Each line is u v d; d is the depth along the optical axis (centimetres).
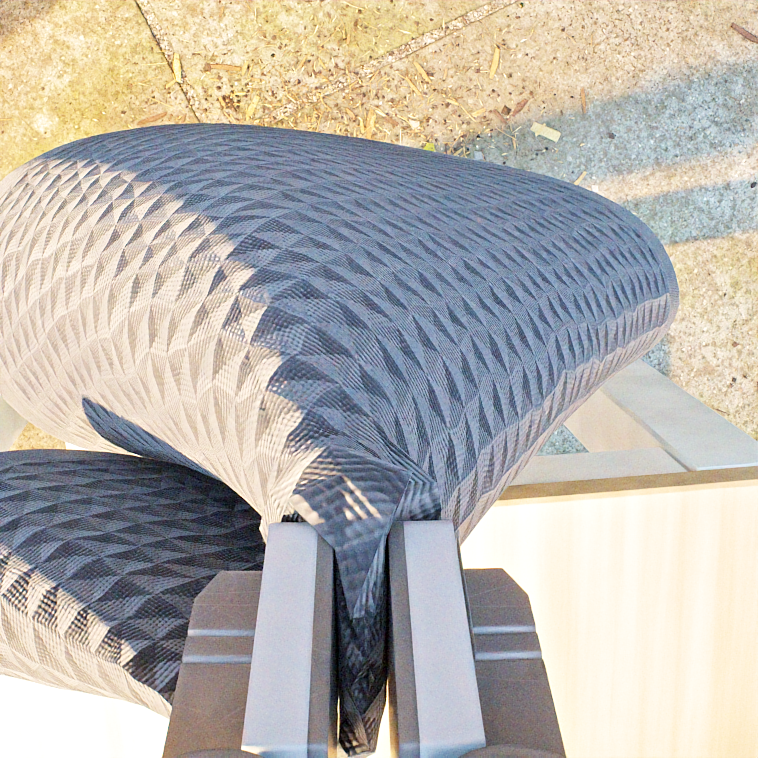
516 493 36.0
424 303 16.8
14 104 93.2
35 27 91.9
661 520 36.0
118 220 19.7
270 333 14.4
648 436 42.3
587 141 98.9
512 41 96.2
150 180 20.8
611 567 36.2
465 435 15.6
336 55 94.9
